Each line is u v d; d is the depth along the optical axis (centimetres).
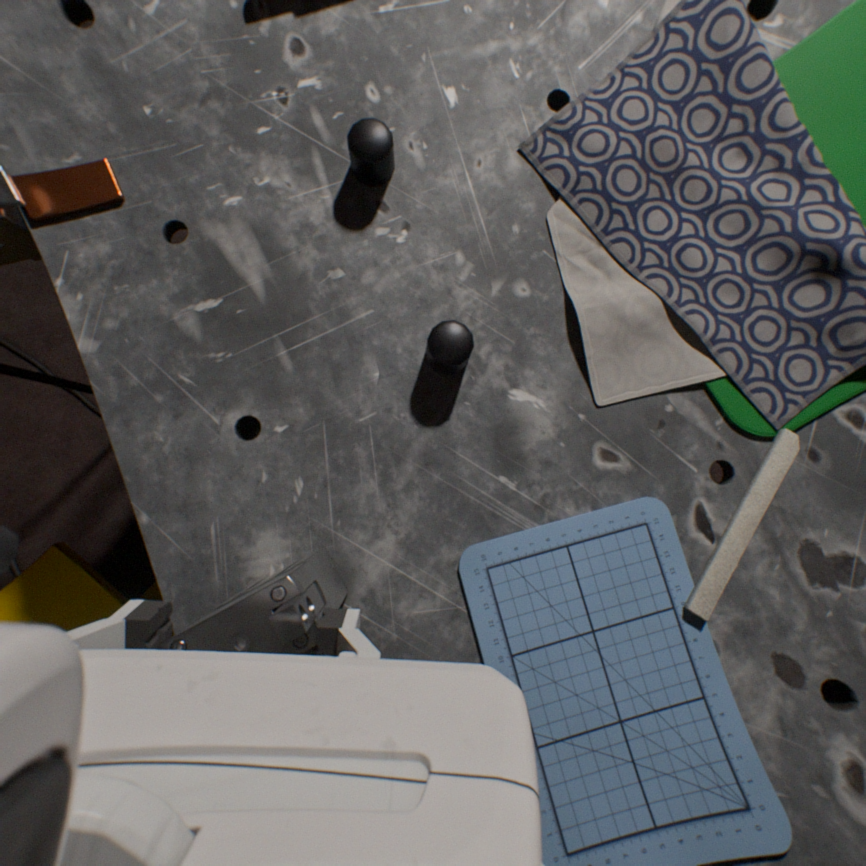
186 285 31.8
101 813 9.8
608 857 28.9
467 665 16.1
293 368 31.5
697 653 30.3
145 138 32.8
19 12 33.2
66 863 9.8
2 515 111.3
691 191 33.2
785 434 31.4
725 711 30.0
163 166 32.6
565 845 28.8
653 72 33.5
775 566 31.3
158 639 20.3
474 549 30.4
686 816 29.3
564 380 32.1
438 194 33.2
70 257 31.7
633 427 31.9
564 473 31.4
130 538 111.6
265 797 11.5
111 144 32.6
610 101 33.5
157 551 29.9
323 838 10.4
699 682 30.1
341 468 30.9
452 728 13.4
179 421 30.8
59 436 113.5
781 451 31.3
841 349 32.1
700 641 30.3
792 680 30.6
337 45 34.0
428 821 10.8
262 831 10.5
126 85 33.1
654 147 33.1
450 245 32.8
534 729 29.4
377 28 34.3
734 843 29.3
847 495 32.0
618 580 30.5
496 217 33.1
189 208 32.4
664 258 32.7
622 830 29.0
